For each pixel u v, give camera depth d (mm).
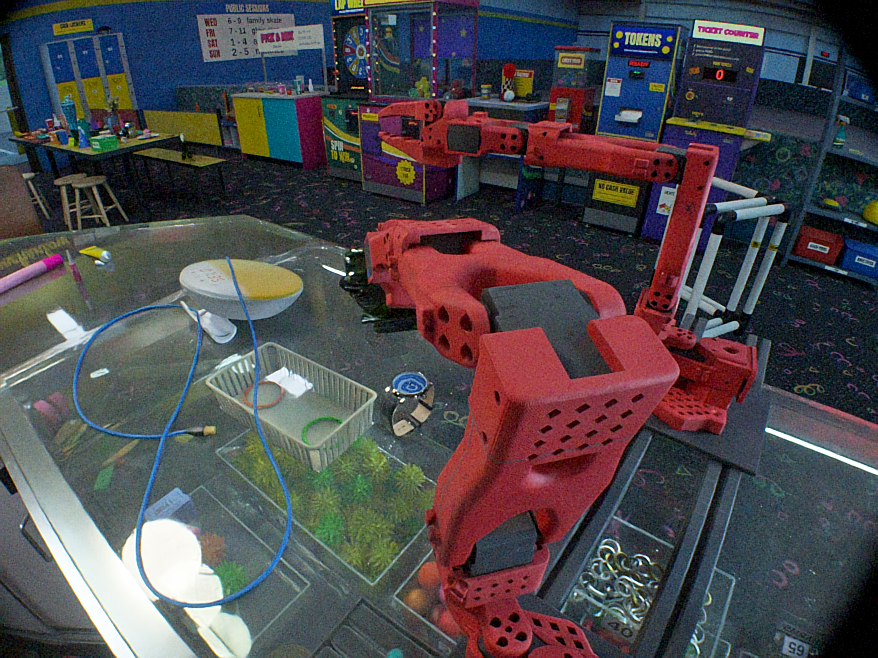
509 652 203
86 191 3827
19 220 1392
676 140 2950
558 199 3897
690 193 349
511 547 201
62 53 5481
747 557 1288
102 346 640
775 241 1867
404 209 4112
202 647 967
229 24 7687
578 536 345
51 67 5440
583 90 3267
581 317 135
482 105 3664
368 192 4581
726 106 2852
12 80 5400
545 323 132
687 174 344
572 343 127
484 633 213
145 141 3427
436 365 2144
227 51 7862
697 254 3235
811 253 2955
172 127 4285
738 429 421
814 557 1255
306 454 590
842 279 2942
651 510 1459
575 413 115
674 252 372
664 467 1611
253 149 5806
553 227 3699
